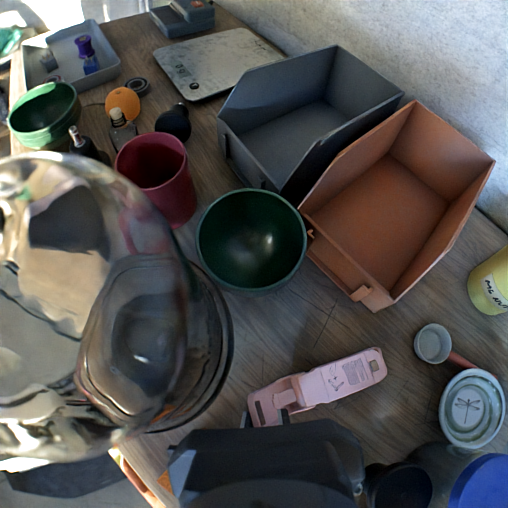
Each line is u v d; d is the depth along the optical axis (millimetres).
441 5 384
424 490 122
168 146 314
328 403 225
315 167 361
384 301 277
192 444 100
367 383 232
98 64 456
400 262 360
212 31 661
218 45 583
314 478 81
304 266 331
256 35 692
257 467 89
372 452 192
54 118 348
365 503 150
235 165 401
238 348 246
